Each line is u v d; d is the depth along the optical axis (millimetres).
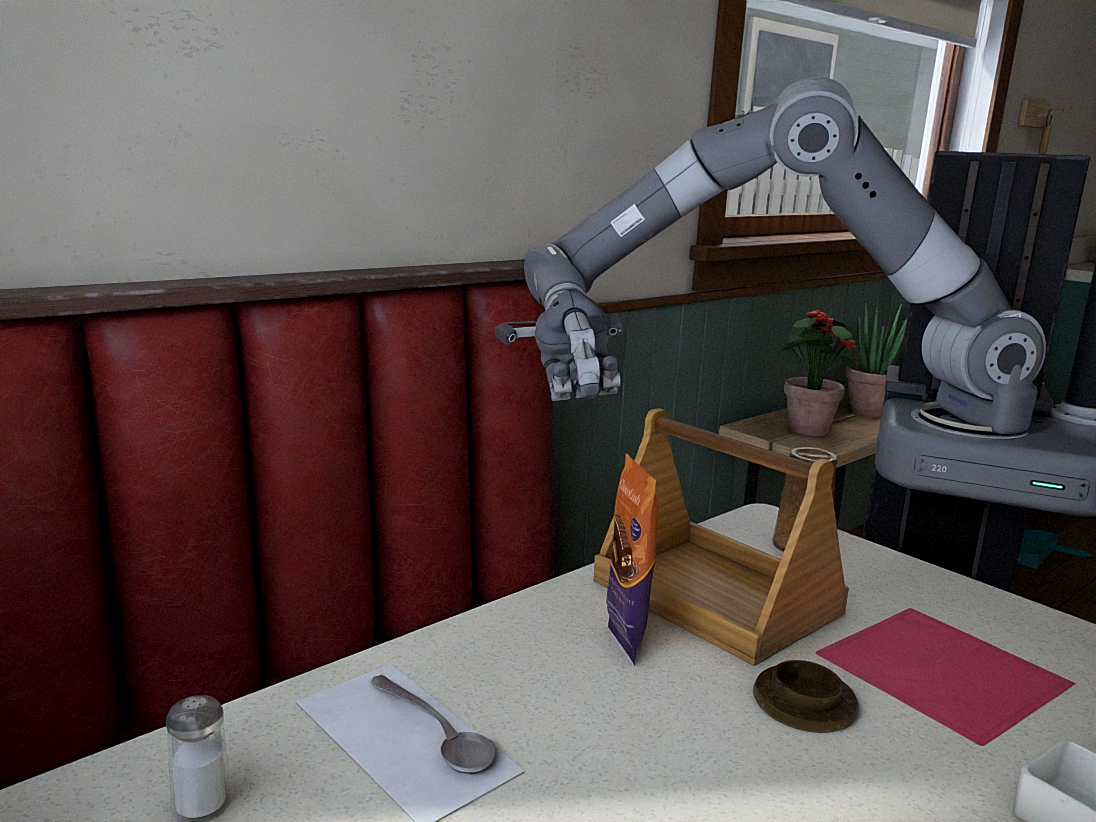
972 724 820
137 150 1169
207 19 1189
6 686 1064
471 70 1483
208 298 1160
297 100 1296
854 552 1171
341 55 1325
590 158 1708
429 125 1453
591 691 842
